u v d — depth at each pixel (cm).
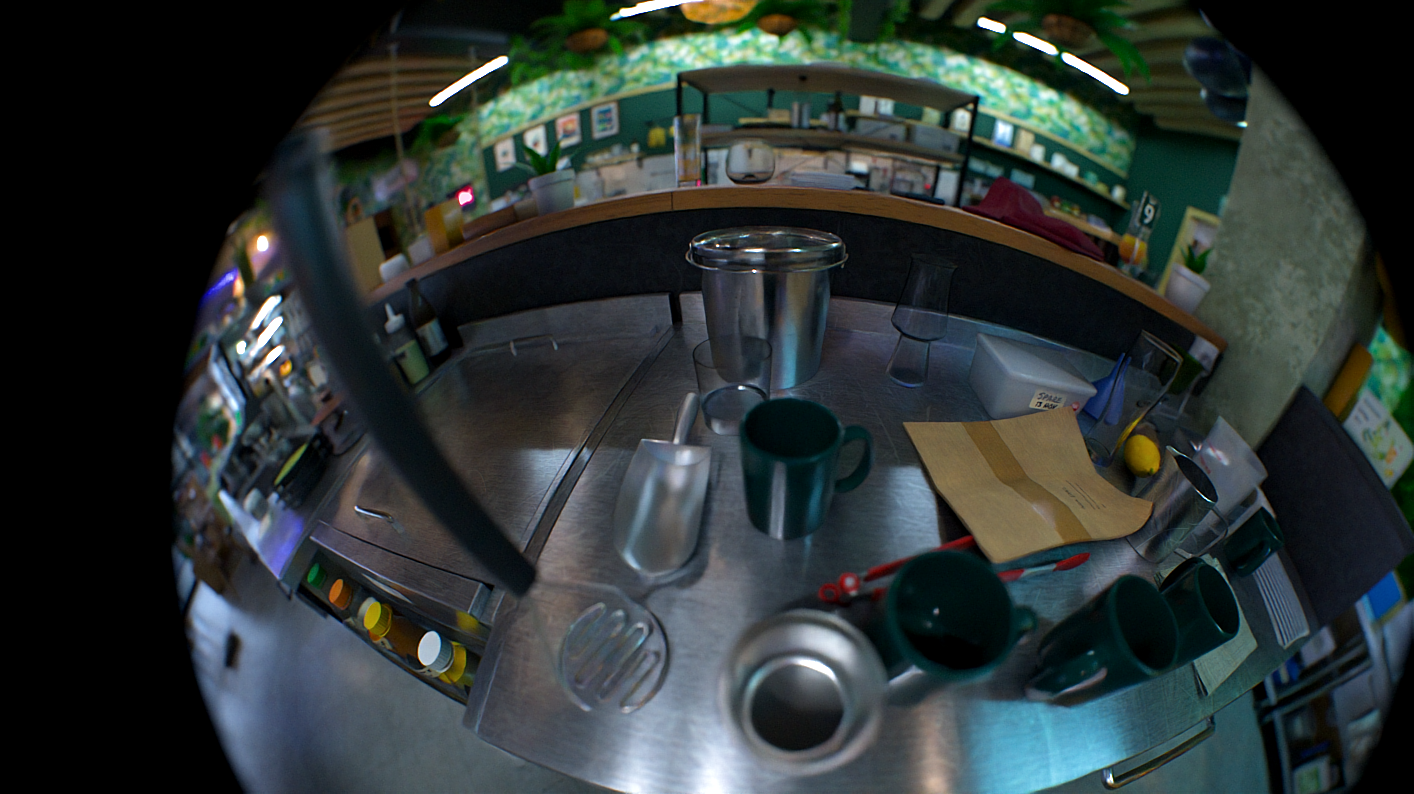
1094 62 80.0
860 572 29.6
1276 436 35.5
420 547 26.7
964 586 21.4
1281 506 34.4
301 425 43.7
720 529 31.6
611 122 215.8
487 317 57.8
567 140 220.6
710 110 221.3
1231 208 28.8
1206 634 16.2
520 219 50.7
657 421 41.3
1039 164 218.5
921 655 24.3
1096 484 37.0
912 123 211.2
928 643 24.9
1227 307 42.9
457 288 50.7
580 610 25.3
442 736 69.4
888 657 17.9
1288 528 31.9
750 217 48.2
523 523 30.5
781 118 221.3
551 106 182.5
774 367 43.5
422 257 50.2
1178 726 17.8
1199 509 23.8
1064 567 28.8
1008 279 51.8
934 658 24.1
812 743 19.7
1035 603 27.8
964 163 105.0
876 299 58.5
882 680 16.6
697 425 41.0
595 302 56.6
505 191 216.5
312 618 71.8
